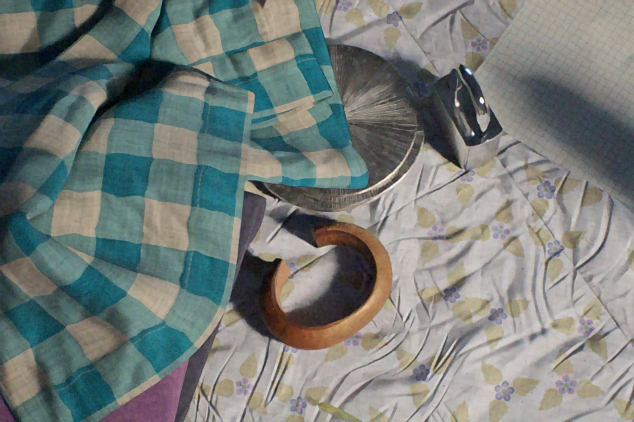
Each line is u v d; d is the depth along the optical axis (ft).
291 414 2.583
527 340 2.593
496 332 2.601
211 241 2.396
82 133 2.402
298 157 2.552
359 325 2.566
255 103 2.665
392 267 2.652
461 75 2.496
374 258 2.575
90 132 2.439
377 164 2.655
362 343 2.613
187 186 2.394
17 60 2.711
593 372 2.567
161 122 2.453
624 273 2.620
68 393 2.349
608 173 2.680
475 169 2.700
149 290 2.304
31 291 2.300
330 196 2.642
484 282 2.632
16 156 2.350
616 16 2.776
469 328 2.607
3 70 2.703
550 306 2.610
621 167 2.682
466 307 2.620
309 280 2.656
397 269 2.651
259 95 2.668
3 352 2.378
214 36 2.645
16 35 2.702
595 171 2.683
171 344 2.344
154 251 2.386
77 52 2.659
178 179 2.394
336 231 2.595
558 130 2.712
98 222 2.375
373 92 2.700
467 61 2.767
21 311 2.356
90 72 2.550
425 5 2.808
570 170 2.686
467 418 2.557
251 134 2.623
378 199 2.694
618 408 2.544
